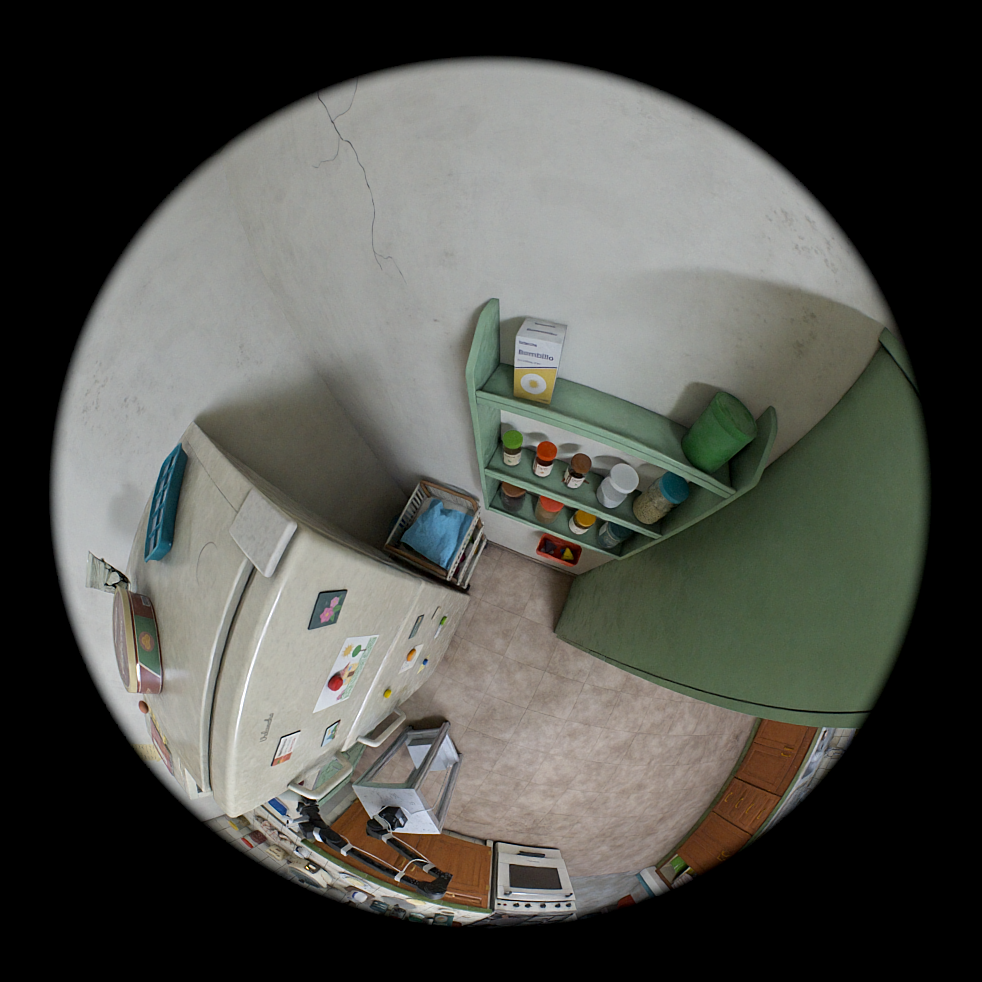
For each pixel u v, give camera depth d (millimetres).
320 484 935
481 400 403
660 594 578
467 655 1484
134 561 167
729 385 259
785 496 247
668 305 223
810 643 106
